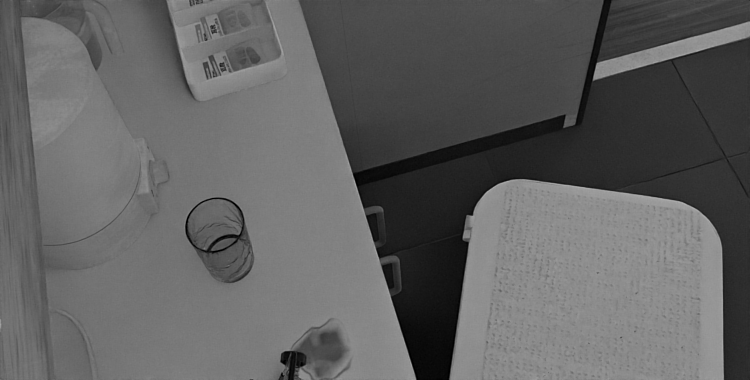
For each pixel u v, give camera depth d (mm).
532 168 2142
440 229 2077
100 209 1073
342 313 1102
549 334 1320
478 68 1895
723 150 2132
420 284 2012
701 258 1365
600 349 1304
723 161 2117
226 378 1070
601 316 1329
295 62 1299
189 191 1203
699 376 1274
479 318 1341
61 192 1010
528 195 1437
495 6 1743
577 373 1289
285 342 1088
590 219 1410
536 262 1377
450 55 1832
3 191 735
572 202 1426
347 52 1736
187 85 1291
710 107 2194
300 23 1335
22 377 655
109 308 1125
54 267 1152
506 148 2174
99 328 1113
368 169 2101
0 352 665
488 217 1424
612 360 1295
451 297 1992
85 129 982
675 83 2236
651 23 2334
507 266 1379
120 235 1134
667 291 1342
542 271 1371
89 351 1093
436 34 1764
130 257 1159
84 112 971
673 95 2219
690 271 1355
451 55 1833
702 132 2161
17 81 791
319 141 1229
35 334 671
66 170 990
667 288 1345
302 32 1326
